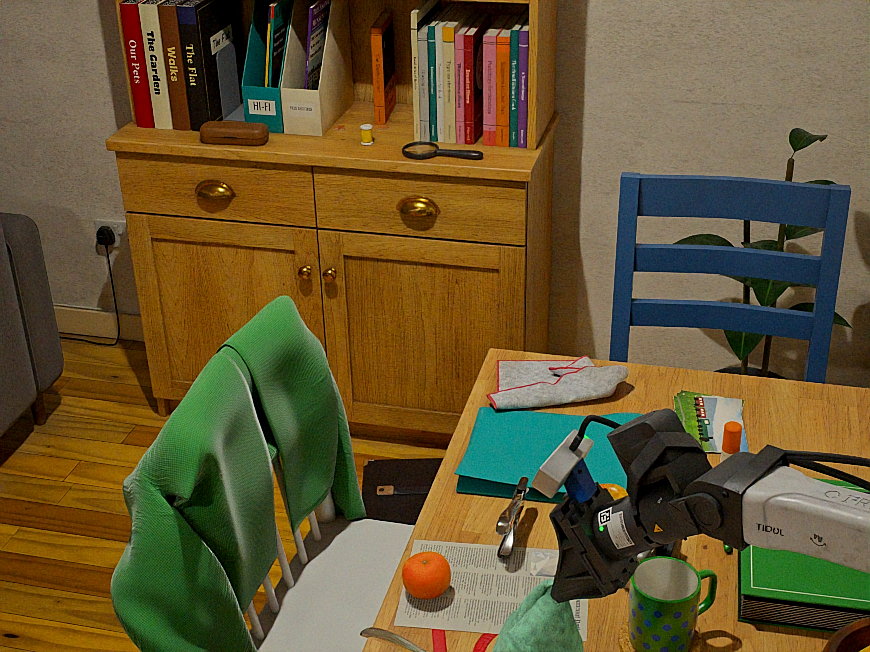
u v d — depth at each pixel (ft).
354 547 6.867
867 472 5.818
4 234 9.663
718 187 7.287
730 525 3.549
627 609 5.025
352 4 9.791
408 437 10.400
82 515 9.607
